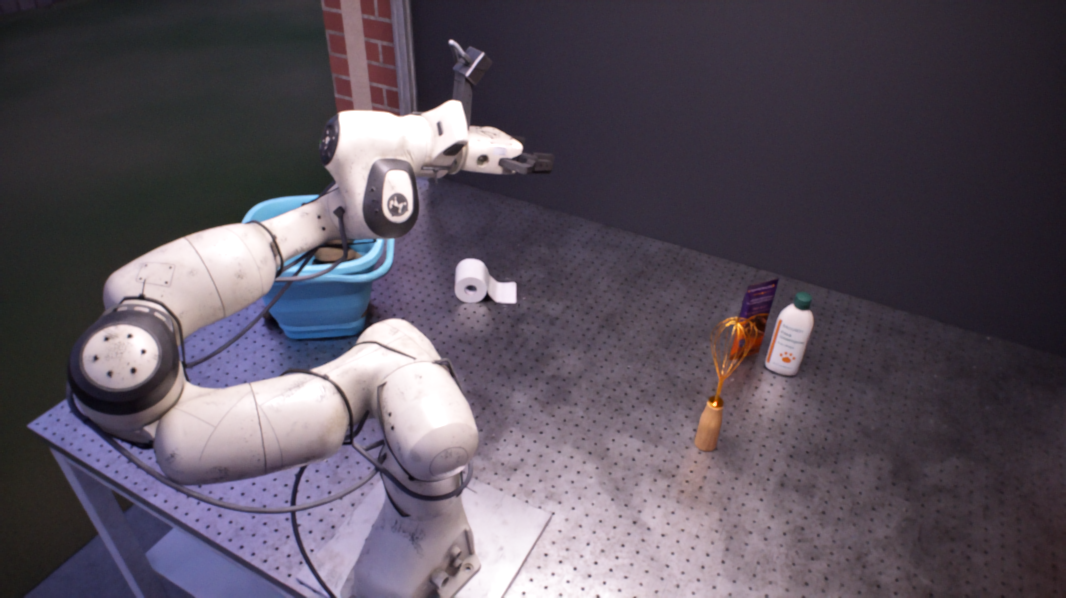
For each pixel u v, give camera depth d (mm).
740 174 1677
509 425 1335
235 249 843
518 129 1913
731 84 1576
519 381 1434
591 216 1949
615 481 1235
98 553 1901
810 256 1701
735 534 1154
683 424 1349
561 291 1686
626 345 1532
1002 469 1277
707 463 1273
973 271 1535
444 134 985
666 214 1832
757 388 1439
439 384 861
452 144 978
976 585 1088
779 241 1720
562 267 1768
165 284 797
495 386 1419
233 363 1452
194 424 757
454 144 979
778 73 1515
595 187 1893
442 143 988
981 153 1407
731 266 1792
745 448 1304
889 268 1623
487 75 1869
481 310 1618
